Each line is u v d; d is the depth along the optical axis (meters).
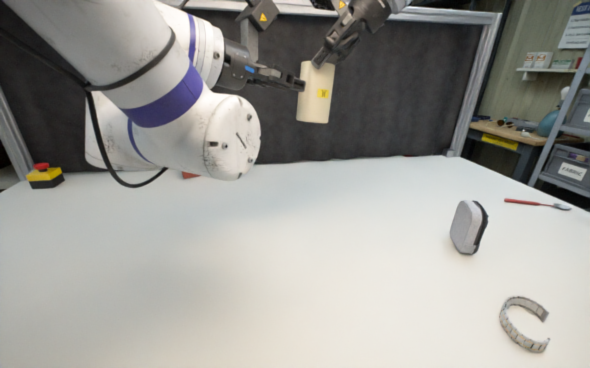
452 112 1.298
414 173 1.121
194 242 0.667
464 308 0.501
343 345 0.430
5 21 0.829
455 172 1.141
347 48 0.553
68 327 0.450
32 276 0.553
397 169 1.161
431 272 0.586
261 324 0.462
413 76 1.176
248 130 0.314
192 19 0.369
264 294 0.522
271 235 0.700
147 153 0.315
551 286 0.555
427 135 1.299
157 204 0.838
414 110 1.256
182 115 0.261
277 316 0.477
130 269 0.576
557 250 0.666
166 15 0.343
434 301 0.514
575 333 0.458
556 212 0.841
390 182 1.031
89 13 0.178
